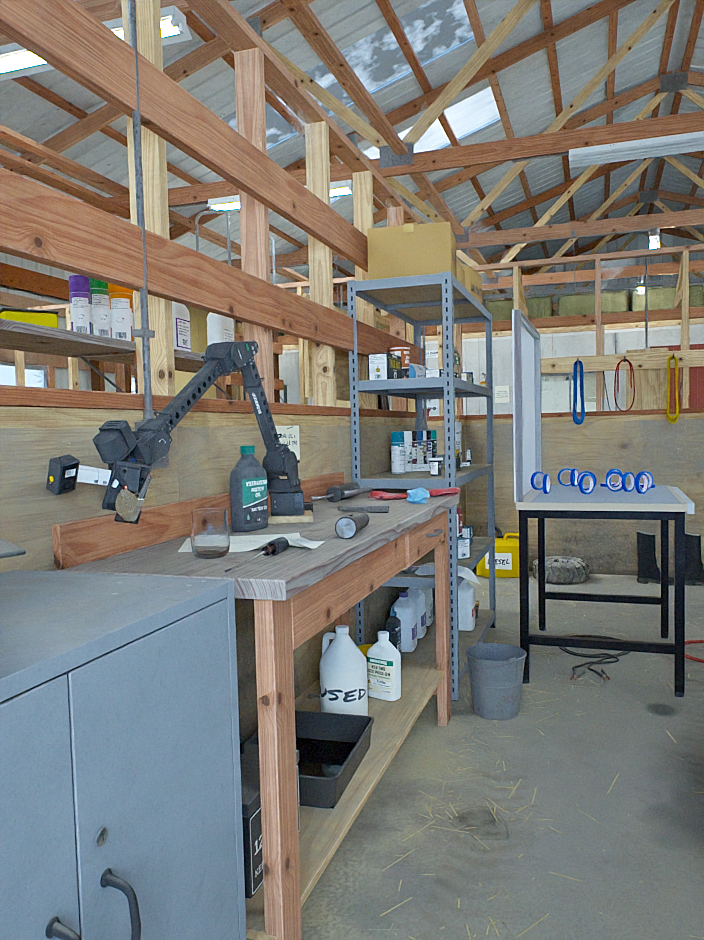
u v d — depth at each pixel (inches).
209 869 44.40
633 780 94.04
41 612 39.90
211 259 78.62
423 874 75.24
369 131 216.82
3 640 34.55
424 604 148.42
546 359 223.27
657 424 215.47
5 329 57.85
